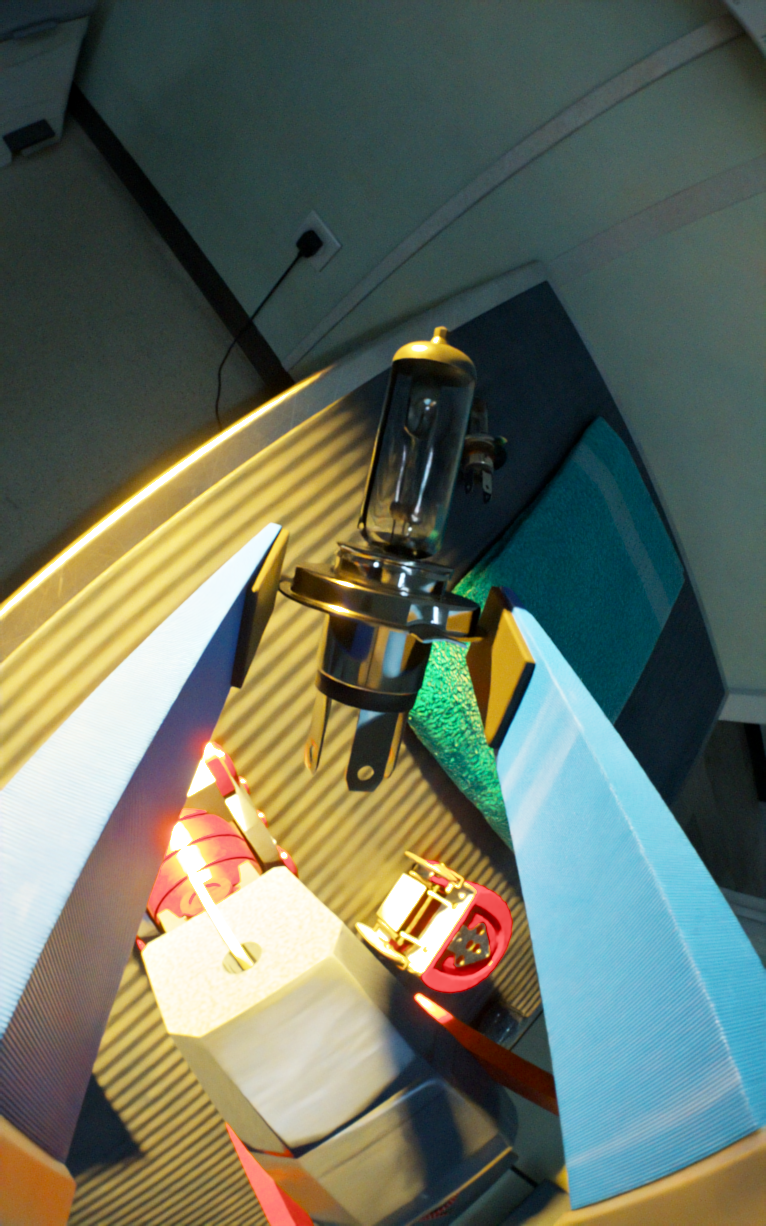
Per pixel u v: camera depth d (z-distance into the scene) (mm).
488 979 420
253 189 784
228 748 316
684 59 263
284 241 836
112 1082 260
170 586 301
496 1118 127
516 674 90
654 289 492
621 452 471
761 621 655
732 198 351
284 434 340
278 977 125
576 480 440
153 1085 274
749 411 499
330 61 505
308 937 137
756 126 276
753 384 475
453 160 537
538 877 66
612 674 455
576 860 59
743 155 309
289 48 514
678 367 536
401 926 358
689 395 549
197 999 123
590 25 298
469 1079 131
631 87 324
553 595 418
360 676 103
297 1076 112
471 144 504
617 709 460
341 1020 122
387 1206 103
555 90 386
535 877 67
